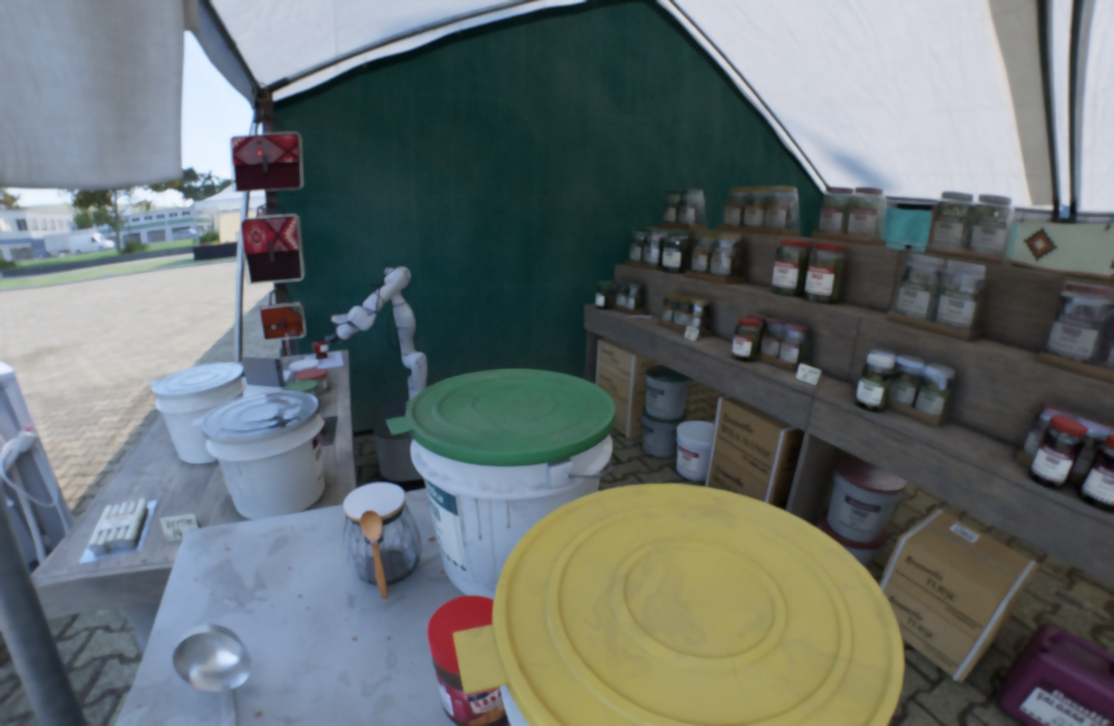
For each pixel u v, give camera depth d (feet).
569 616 0.811
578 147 8.876
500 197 8.567
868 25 6.349
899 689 0.583
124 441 7.601
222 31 3.518
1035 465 2.690
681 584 0.889
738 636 0.752
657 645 0.737
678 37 9.002
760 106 10.711
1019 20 4.684
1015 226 8.073
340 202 7.294
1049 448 2.568
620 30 8.432
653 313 8.386
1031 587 4.252
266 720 1.124
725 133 10.381
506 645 0.734
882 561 5.223
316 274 7.397
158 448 3.793
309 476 3.150
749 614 0.801
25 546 3.598
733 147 10.619
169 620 1.408
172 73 0.822
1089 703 2.463
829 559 0.934
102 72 0.710
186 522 2.652
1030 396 3.118
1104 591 4.032
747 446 5.956
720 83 9.861
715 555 0.972
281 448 2.878
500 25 7.376
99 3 0.671
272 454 2.807
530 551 0.987
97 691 2.930
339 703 1.244
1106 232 6.342
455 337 8.940
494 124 7.996
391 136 7.324
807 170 12.285
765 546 0.993
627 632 0.772
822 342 5.259
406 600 1.728
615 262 10.017
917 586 3.852
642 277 8.552
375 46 6.502
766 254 6.725
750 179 11.170
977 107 6.445
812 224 12.701
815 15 6.885
